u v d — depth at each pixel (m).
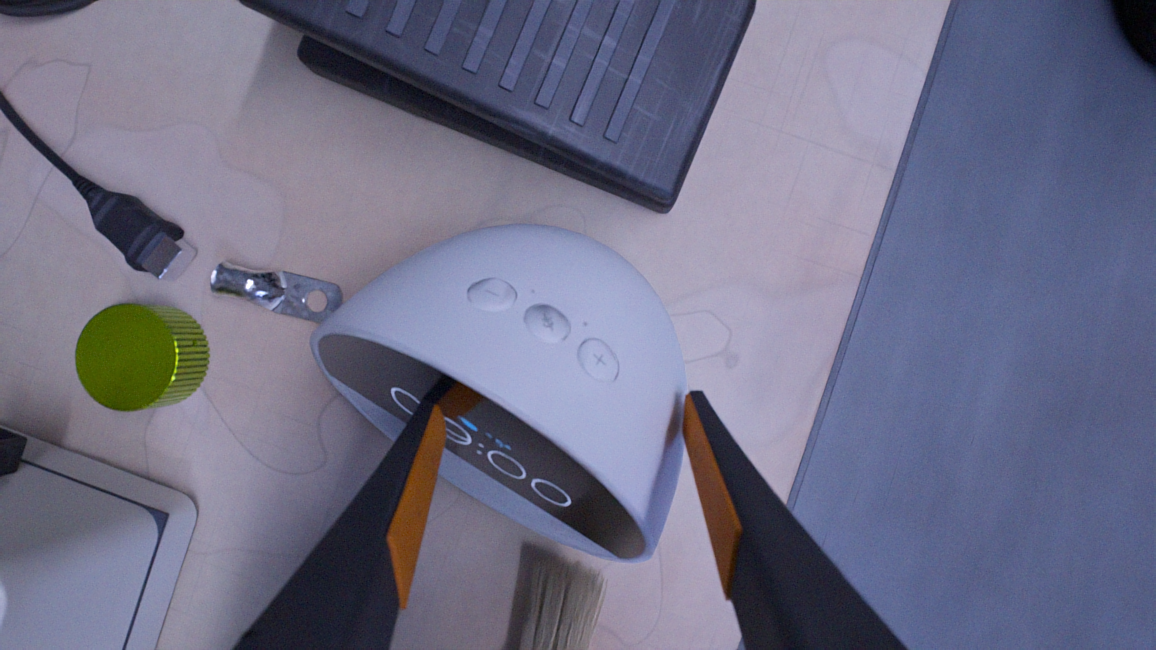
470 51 0.186
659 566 0.235
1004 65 1.008
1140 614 0.984
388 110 0.242
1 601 0.156
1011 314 1.000
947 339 1.002
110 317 0.224
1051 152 1.003
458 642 0.237
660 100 0.200
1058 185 1.002
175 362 0.223
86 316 0.244
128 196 0.234
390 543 0.113
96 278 0.244
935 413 1.000
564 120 0.195
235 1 0.245
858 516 1.000
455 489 0.238
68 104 0.246
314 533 0.239
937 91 1.010
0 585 0.157
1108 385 0.993
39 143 0.239
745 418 0.236
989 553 0.993
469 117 0.221
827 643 0.090
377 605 0.106
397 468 0.130
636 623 0.235
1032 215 1.002
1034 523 0.992
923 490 0.998
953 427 0.998
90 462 0.232
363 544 0.109
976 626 0.991
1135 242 0.996
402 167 0.241
